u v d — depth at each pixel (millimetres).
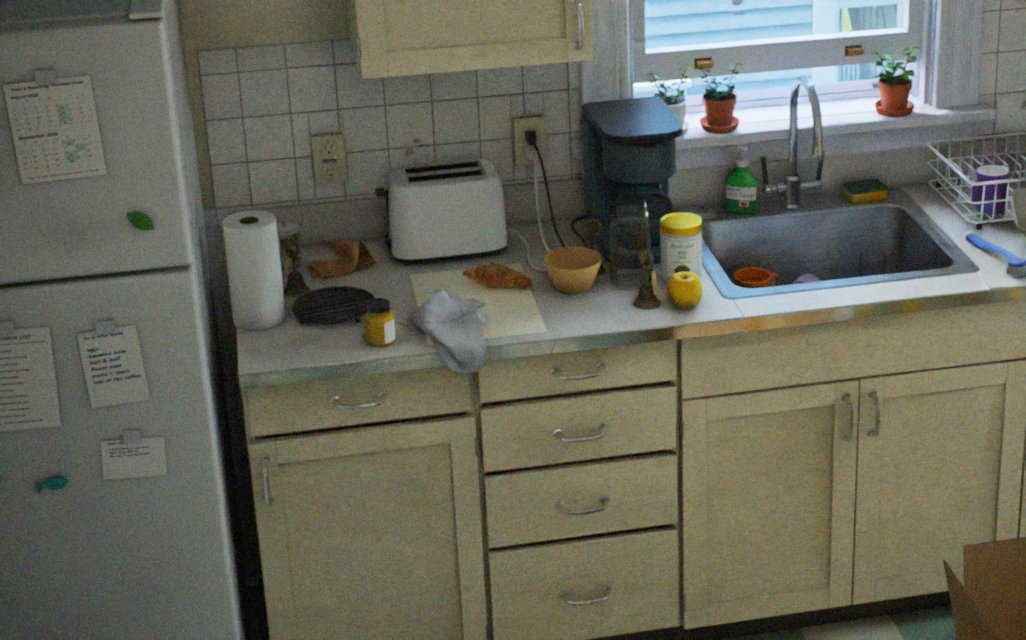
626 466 3995
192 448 3576
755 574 4188
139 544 3630
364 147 4223
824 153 4392
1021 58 4504
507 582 4041
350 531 3916
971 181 4567
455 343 3748
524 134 4272
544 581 4061
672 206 4078
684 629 4291
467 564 4001
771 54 4411
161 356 3489
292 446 3800
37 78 3227
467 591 4028
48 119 3265
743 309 3901
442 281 4061
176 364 3502
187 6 4017
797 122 4344
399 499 3912
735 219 4361
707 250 4191
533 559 4033
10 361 3421
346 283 4063
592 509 3968
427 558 3983
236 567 3972
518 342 3776
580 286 3974
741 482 4085
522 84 4249
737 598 4203
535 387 3872
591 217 4243
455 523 3964
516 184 4331
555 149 4327
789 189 4396
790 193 4399
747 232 4376
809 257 4433
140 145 3324
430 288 4027
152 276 3427
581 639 4142
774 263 4418
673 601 4157
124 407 3512
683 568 4130
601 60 4255
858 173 4509
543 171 4199
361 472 3867
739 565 4169
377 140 4223
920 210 4386
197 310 3473
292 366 3691
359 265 4143
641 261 3888
